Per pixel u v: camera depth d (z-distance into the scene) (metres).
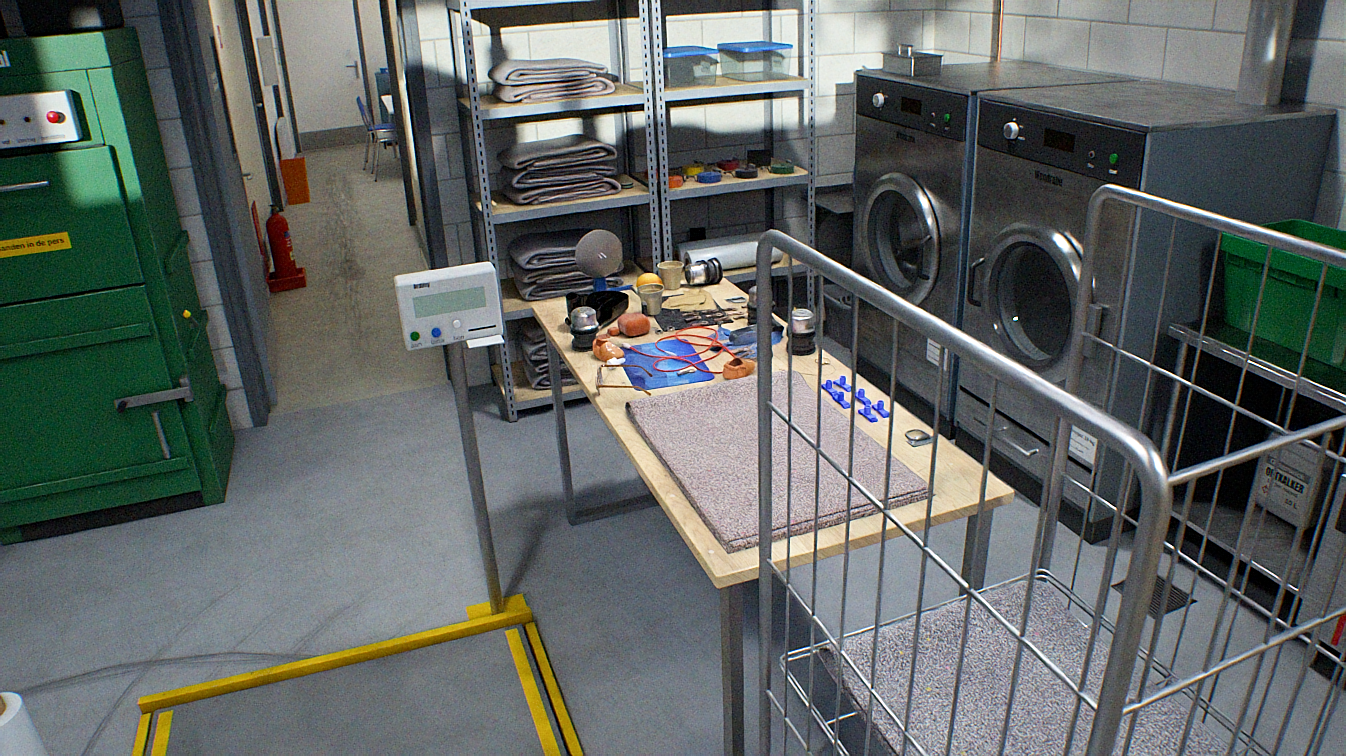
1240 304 2.780
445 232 4.394
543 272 4.203
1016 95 3.258
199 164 3.866
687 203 4.804
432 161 4.244
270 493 3.794
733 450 2.165
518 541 3.427
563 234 4.453
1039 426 3.375
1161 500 0.698
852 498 1.950
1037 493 3.479
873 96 4.034
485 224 3.950
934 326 0.959
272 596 3.136
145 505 3.607
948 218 3.690
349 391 4.731
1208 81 3.379
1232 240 2.733
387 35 7.222
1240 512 2.979
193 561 3.338
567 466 3.411
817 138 4.942
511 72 3.826
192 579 3.232
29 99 2.904
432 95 4.141
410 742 2.446
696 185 4.293
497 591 2.961
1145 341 2.949
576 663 2.801
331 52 11.482
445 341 2.565
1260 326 2.729
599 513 3.538
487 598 3.113
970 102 3.421
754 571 1.779
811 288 4.677
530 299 4.239
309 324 5.694
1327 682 2.519
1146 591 0.732
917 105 3.733
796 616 2.970
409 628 2.970
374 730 2.488
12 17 3.415
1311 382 2.402
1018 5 4.296
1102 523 3.211
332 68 11.557
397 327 5.575
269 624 2.993
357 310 5.897
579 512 3.547
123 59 3.212
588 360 2.740
